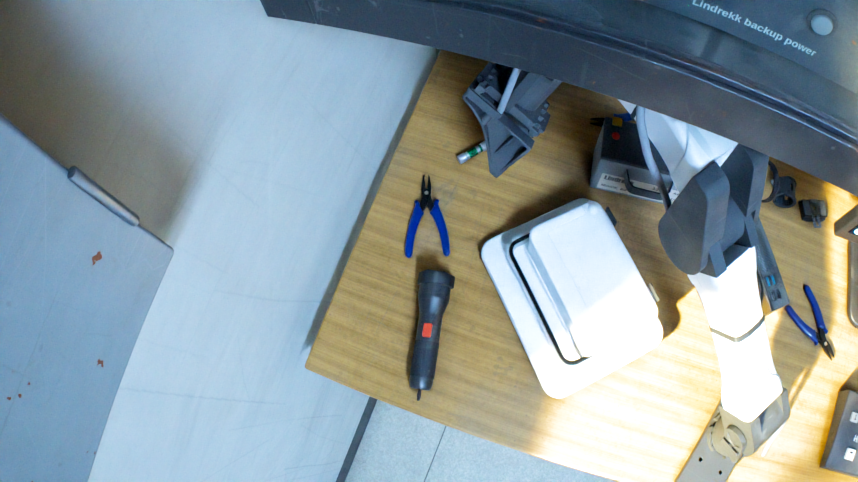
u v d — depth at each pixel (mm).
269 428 734
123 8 284
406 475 1322
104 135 308
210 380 537
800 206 703
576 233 670
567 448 637
